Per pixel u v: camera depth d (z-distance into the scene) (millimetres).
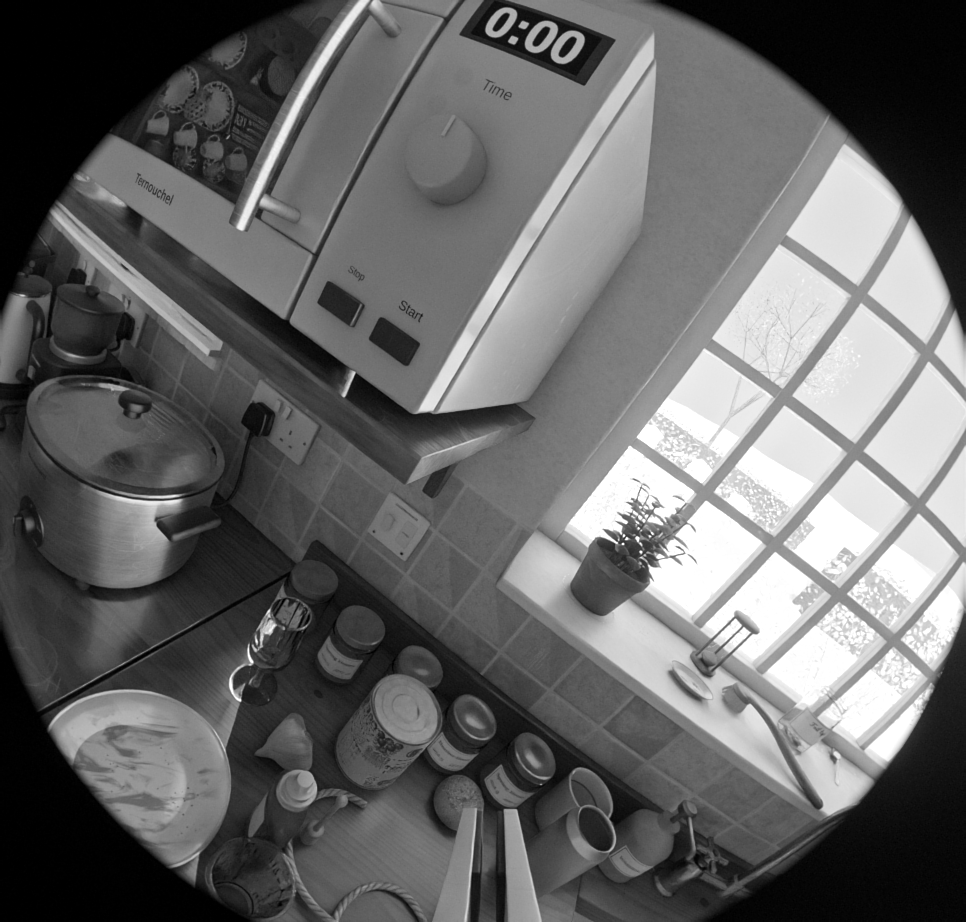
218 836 387
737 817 625
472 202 231
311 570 666
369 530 724
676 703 622
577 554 883
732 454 772
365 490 723
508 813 121
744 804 618
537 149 215
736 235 500
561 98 206
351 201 252
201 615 597
